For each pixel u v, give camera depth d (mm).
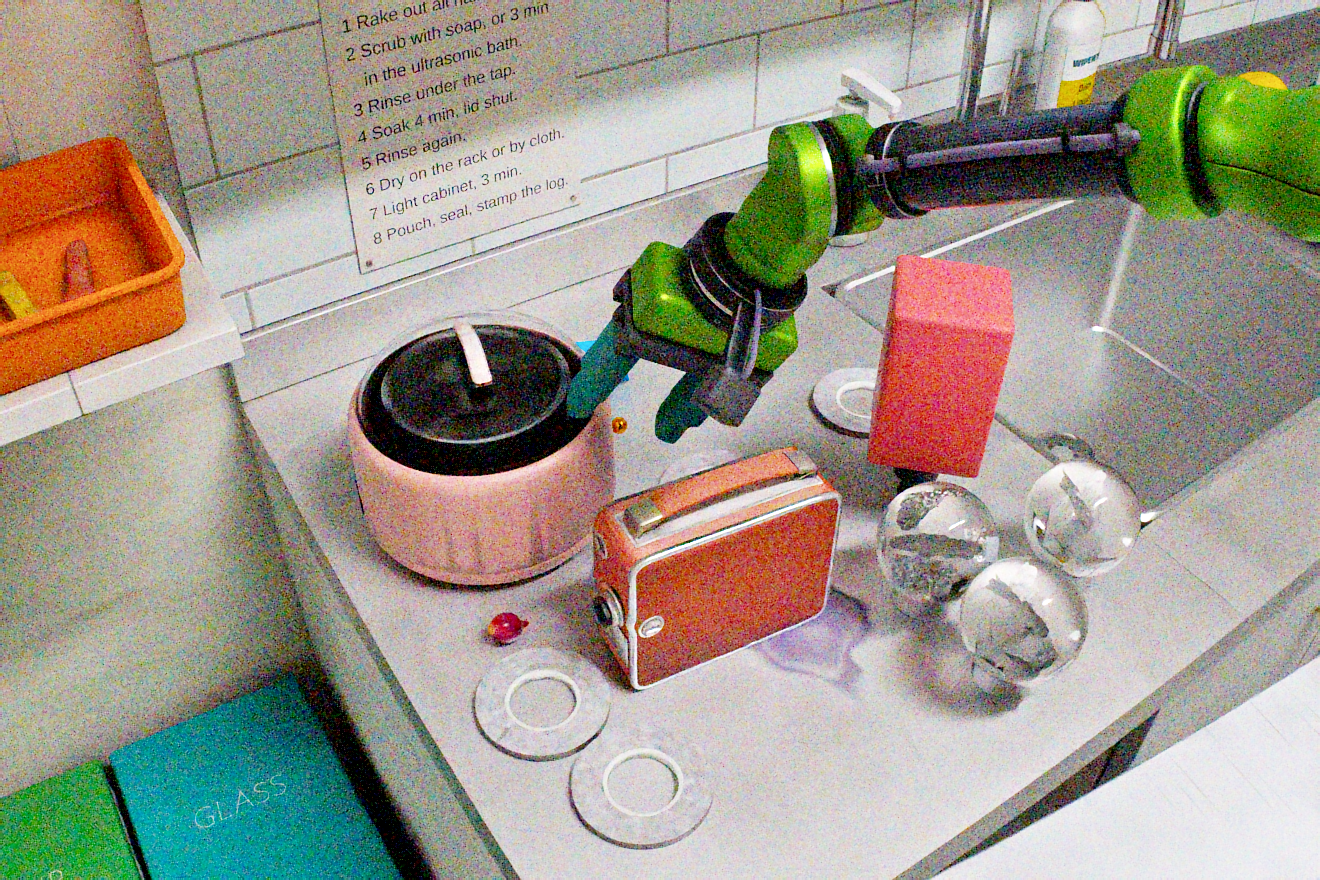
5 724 1000
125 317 619
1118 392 1283
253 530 1045
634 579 650
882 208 543
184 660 1083
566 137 986
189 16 756
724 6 1001
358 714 1010
